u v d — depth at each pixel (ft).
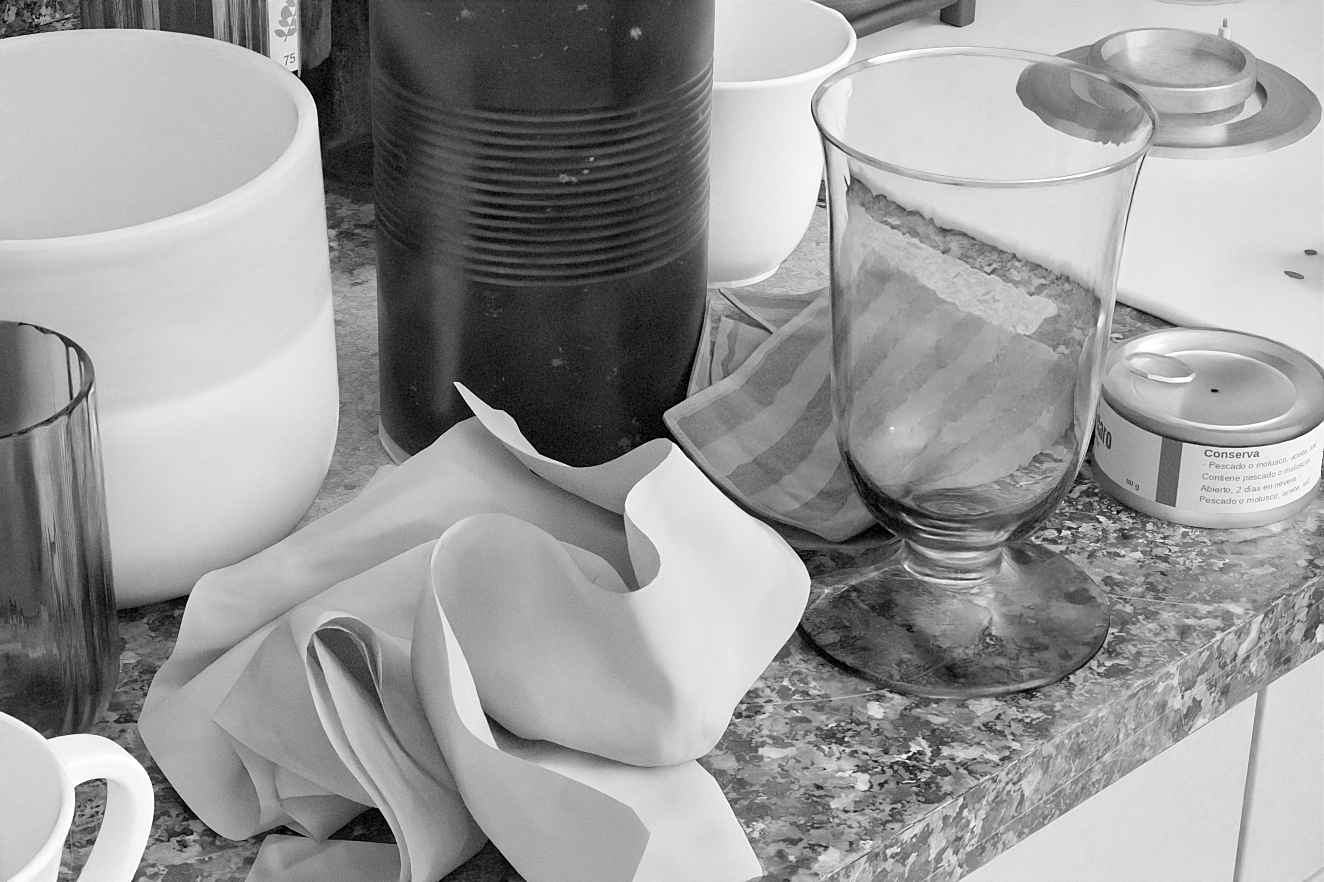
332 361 2.922
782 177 3.369
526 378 2.968
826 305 3.343
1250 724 3.275
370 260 3.546
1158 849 3.229
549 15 2.790
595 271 2.922
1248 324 3.393
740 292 3.382
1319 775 3.435
